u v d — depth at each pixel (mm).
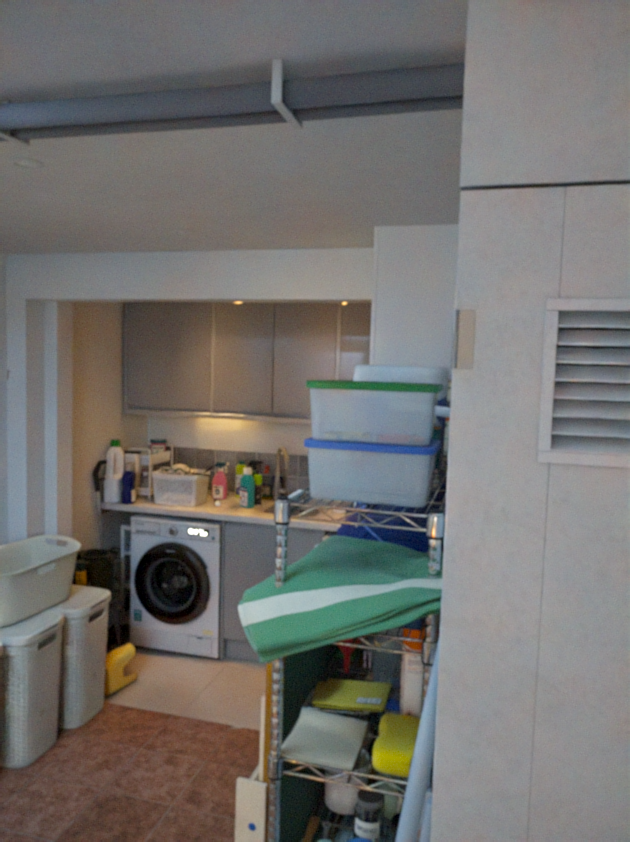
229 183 2002
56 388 3673
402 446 1409
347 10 1008
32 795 2801
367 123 1474
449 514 709
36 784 2874
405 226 2518
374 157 1712
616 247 648
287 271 3119
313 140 1596
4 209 2448
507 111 666
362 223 2506
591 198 651
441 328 2508
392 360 2566
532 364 676
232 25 1063
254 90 1203
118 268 3353
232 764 3059
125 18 1051
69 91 1346
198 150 1698
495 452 692
